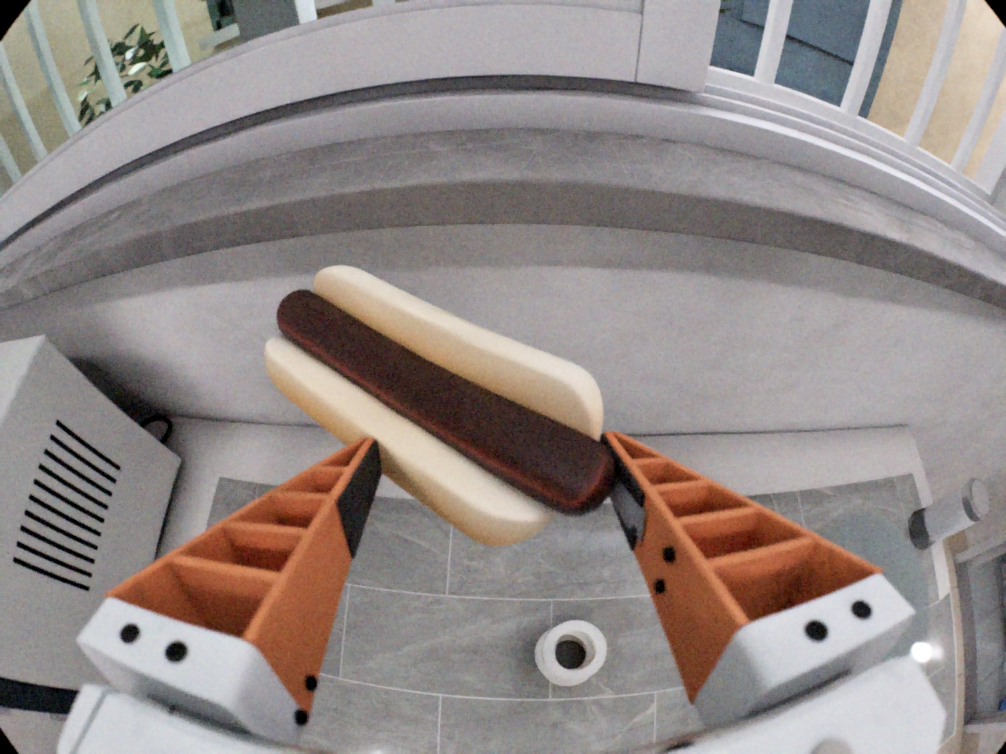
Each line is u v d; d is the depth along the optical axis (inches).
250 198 6.99
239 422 17.62
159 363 13.89
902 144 9.33
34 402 7.40
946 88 31.87
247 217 7.05
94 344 12.69
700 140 7.84
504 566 14.10
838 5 29.70
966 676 23.22
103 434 10.86
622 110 7.51
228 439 17.07
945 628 9.70
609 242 9.29
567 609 13.14
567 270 10.10
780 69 43.46
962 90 29.87
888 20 27.45
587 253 9.61
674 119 7.51
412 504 15.47
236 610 2.45
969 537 32.89
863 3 27.18
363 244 9.48
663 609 3.00
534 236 9.27
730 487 15.45
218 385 15.18
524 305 11.20
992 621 26.37
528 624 12.88
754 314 10.88
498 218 7.36
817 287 9.66
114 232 7.36
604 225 7.38
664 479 4.24
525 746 10.31
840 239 6.75
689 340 12.06
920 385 13.32
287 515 3.51
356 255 9.77
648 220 7.18
